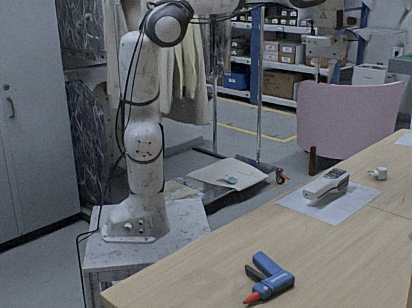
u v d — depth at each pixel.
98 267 1.342
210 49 3.385
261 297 1.012
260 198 3.243
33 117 2.558
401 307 0.992
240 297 1.031
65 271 2.483
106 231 1.509
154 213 1.455
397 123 4.769
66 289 2.340
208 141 4.360
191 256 1.184
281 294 1.039
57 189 2.774
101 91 3.134
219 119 5.009
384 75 4.521
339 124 3.340
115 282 2.386
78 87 2.896
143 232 1.465
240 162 3.527
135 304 1.016
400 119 4.855
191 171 3.707
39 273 2.470
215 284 1.076
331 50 1.372
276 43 5.130
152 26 1.222
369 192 1.505
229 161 3.538
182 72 2.500
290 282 1.057
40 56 2.503
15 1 2.343
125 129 1.359
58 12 2.855
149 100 1.345
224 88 5.792
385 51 4.785
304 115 3.533
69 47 2.873
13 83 2.435
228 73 5.701
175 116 2.873
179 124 4.023
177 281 1.089
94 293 1.370
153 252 1.407
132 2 2.480
